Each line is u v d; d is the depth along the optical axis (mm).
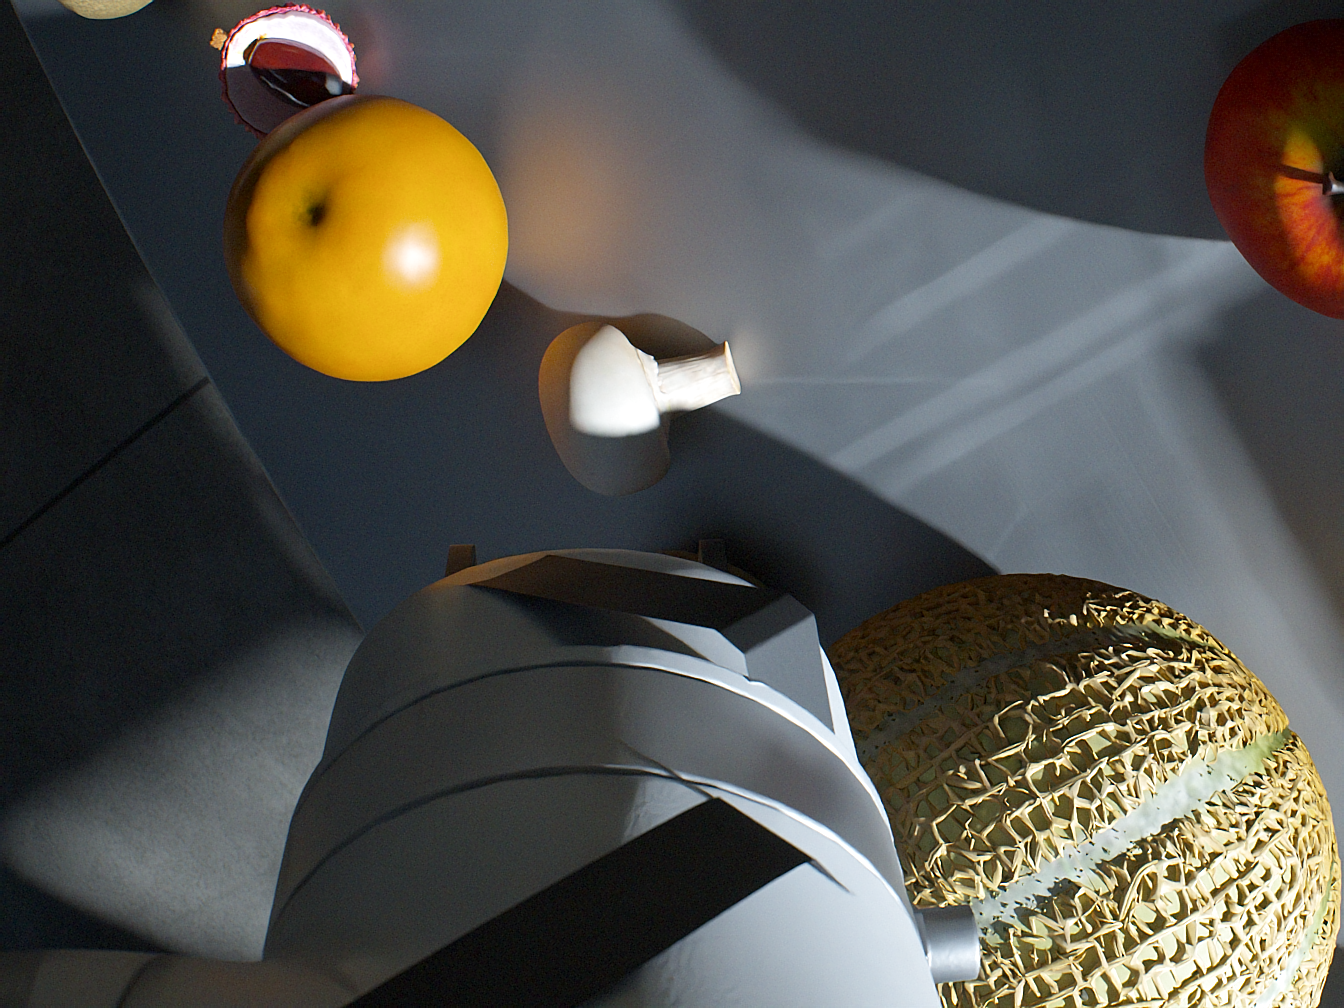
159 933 1491
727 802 149
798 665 184
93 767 1455
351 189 333
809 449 399
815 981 133
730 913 137
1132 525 395
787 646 182
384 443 411
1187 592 397
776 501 403
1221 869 290
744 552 406
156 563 1395
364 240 333
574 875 133
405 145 343
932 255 386
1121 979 277
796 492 402
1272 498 390
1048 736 292
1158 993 279
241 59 366
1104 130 376
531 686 162
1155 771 292
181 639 1409
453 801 145
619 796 147
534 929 126
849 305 390
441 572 417
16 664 1441
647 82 384
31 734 1457
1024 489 396
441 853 138
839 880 154
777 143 384
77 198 1327
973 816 283
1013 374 390
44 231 1338
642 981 125
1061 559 399
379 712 164
